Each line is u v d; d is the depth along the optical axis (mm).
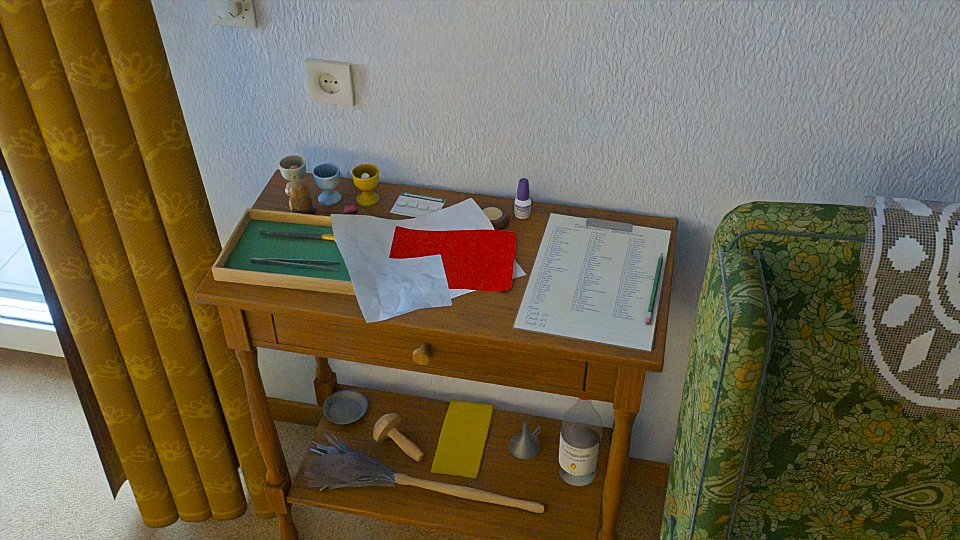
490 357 1525
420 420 2060
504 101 1620
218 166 1852
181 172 1481
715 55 1486
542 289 1535
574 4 1482
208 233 1575
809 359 1306
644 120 1587
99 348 1699
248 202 1897
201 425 1851
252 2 1594
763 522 1474
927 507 1409
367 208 1706
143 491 1961
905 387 1305
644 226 1663
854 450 1374
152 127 1414
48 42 1328
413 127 1695
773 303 1273
